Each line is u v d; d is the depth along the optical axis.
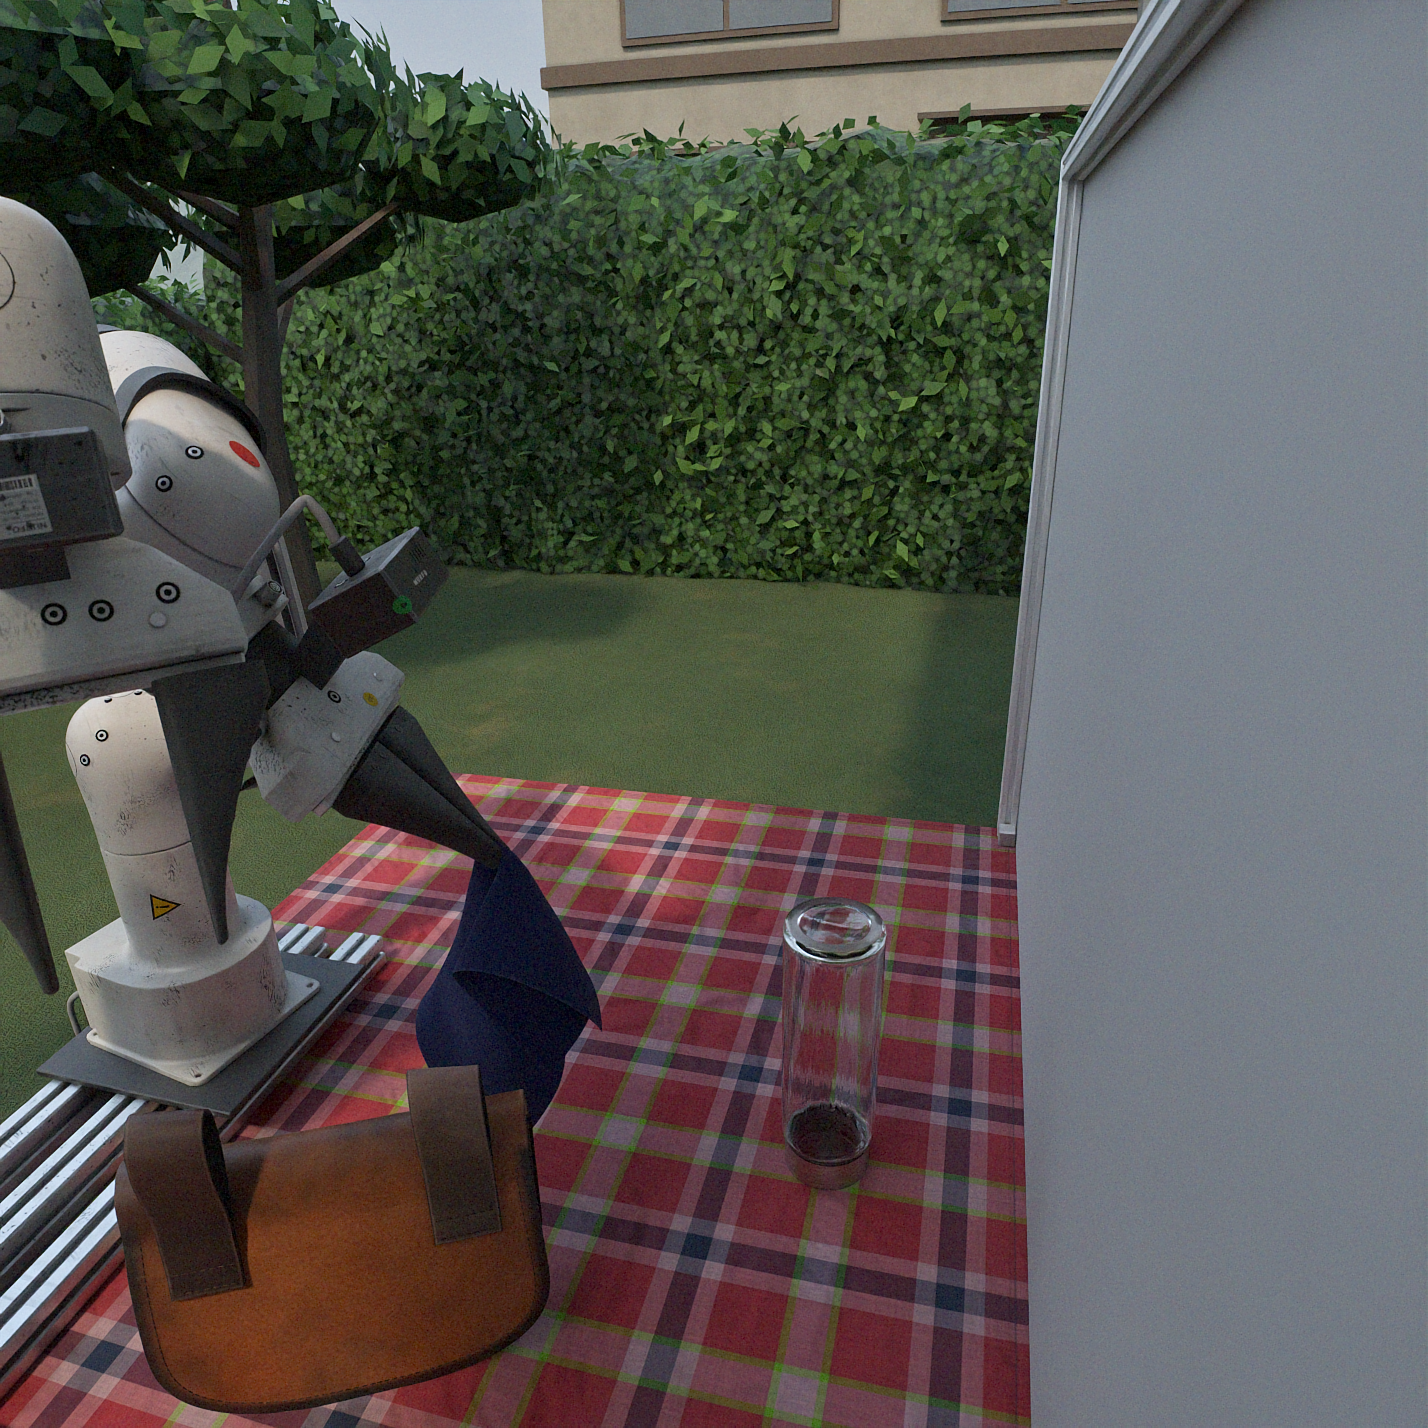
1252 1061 0.224
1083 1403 0.388
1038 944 0.745
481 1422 0.542
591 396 4.524
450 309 4.571
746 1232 0.653
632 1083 0.779
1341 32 0.214
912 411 4.183
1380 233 0.186
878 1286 0.614
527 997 0.613
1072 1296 0.441
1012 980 0.884
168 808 0.703
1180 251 0.389
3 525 0.277
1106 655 0.514
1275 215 0.258
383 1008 0.867
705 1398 0.553
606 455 4.655
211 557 0.490
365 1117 0.751
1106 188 0.675
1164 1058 0.310
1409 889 0.155
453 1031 0.627
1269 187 0.265
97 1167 0.692
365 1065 0.802
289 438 4.961
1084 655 0.609
